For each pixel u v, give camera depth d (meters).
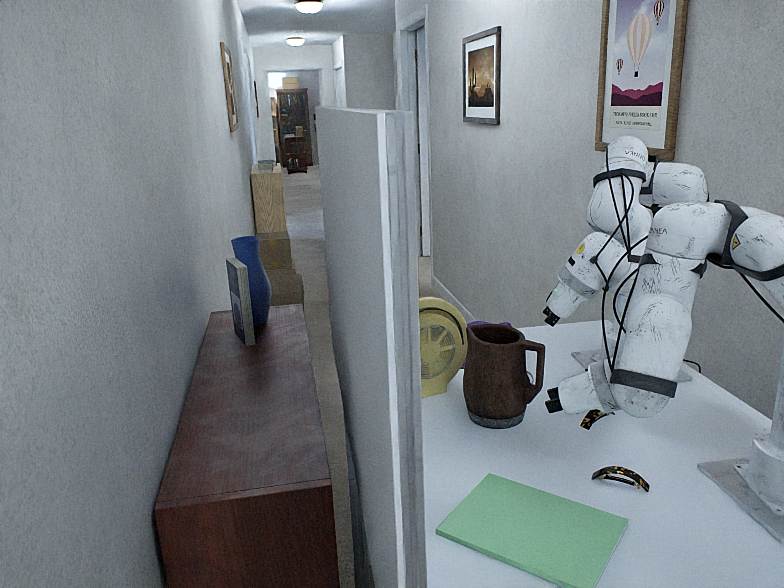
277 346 1.460
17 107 0.576
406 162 0.445
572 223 2.583
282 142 14.977
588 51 2.327
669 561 0.851
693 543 0.883
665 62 1.867
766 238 0.757
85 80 0.799
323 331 4.196
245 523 0.914
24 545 0.508
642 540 0.893
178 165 1.493
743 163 1.607
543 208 2.854
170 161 1.385
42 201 0.616
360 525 1.780
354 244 0.701
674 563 0.847
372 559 0.839
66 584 0.586
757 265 0.767
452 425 1.228
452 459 1.112
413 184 0.450
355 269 0.716
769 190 1.530
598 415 1.201
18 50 0.591
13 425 0.508
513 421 1.204
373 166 0.473
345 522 2.281
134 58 1.108
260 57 11.064
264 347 1.457
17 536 0.497
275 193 5.241
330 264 1.357
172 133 1.448
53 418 0.592
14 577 0.486
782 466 0.921
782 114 1.470
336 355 1.449
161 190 1.246
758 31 1.518
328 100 11.482
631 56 2.038
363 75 9.833
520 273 3.208
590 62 2.320
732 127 1.634
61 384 0.620
